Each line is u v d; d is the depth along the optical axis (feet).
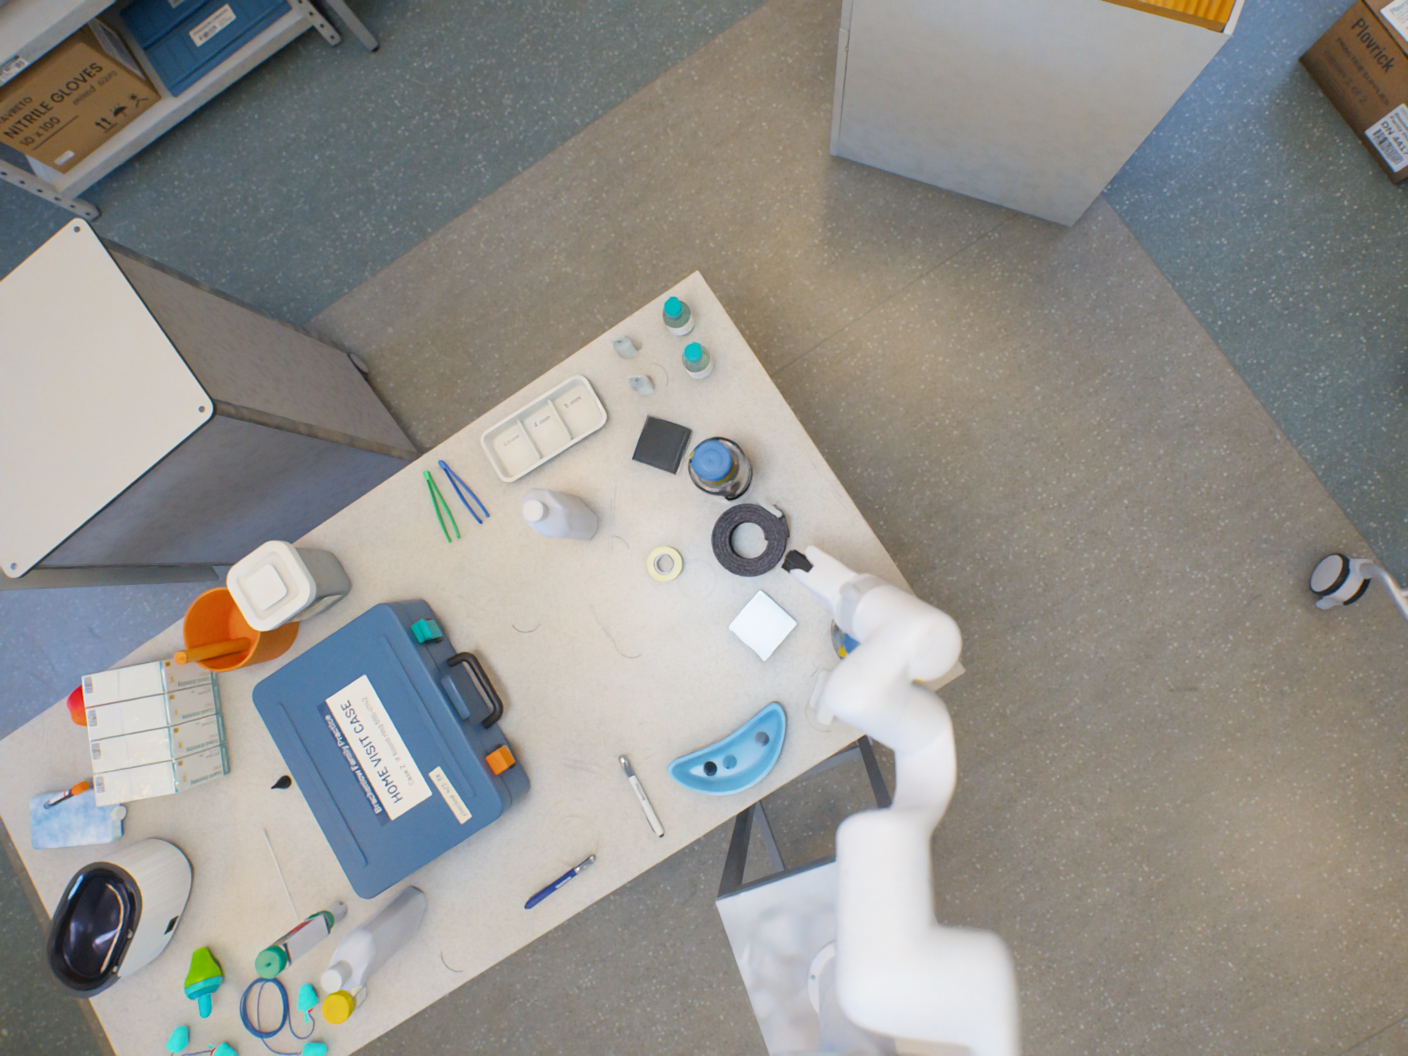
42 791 4.578
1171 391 6.475
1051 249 6.670
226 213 7.633
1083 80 4.918
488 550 4.356
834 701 2.740
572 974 6.732
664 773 4.155
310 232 7.511
